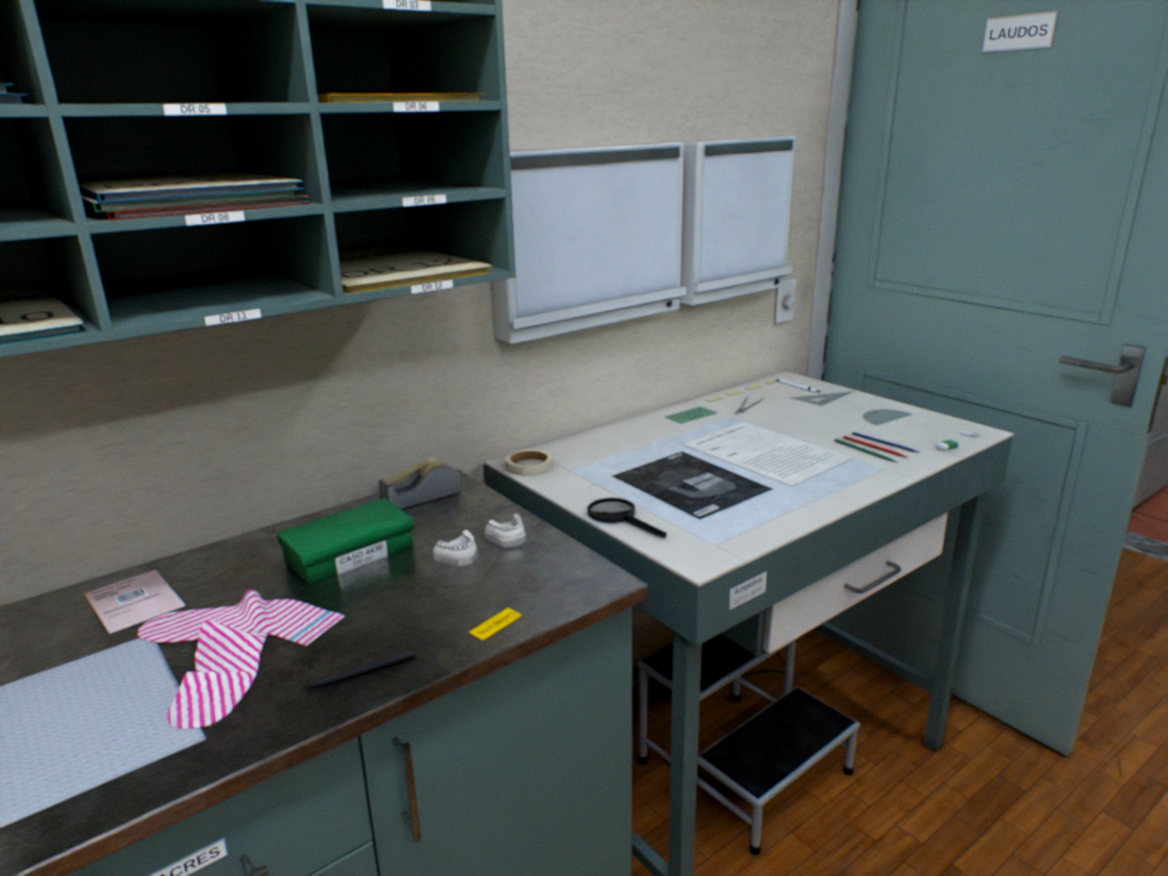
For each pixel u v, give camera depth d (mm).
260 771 976
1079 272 1869
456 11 1123
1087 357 1899
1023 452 2067
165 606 1284
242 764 971
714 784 2111
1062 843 1931
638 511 1554
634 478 1689
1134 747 2210
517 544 1441
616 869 1520
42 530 1317
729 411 2053
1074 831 1962
